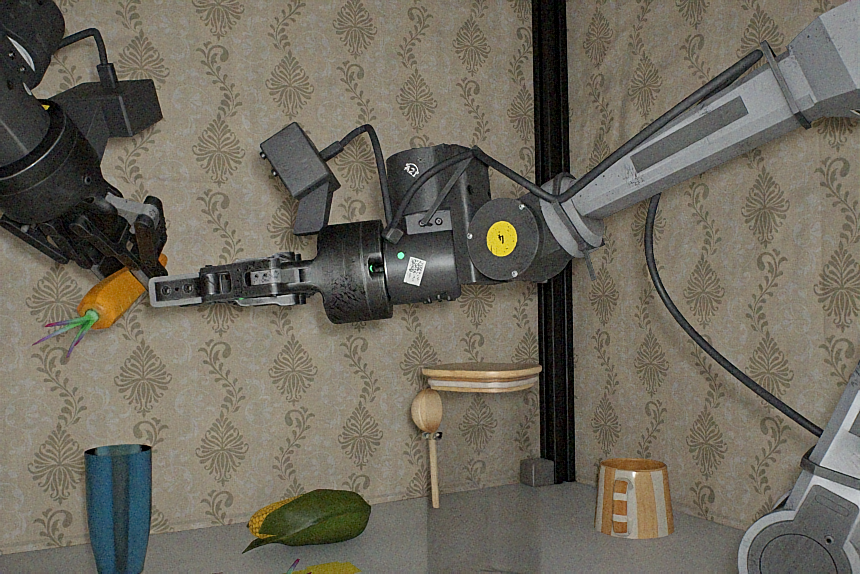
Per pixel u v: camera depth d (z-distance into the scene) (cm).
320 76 107.3
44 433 90.2
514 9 122.9
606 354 115.2
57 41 52.2
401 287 57.0
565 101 122.2
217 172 100.4
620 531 89.0
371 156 110.7
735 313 94.4
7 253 88.8
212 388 99.5
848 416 40.6
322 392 106.5
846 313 81.6
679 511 102.5
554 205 49.5
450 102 117.0
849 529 39.0
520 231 51.5
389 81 112.3
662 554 85.1
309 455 105.4
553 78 121.2
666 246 104.5
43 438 90.1
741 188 93.5
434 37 115.9
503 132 121.4
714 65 96.9
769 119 43.6
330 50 108.1
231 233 101.1
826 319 83.7
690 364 100.8
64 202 51.8
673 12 102.9
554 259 53.1
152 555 87.4
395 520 101.0
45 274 90.6
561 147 121.9
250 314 102.0
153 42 96.9
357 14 110.1
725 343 95.8
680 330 102.3
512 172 50.5
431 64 115.6
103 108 57.1
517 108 122.7
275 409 103.3
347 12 109.4
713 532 92.9
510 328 121.1
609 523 92.8
